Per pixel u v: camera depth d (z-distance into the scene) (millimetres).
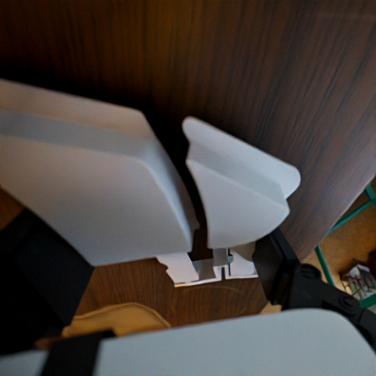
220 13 58
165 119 74
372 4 63
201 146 67
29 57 57
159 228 68
